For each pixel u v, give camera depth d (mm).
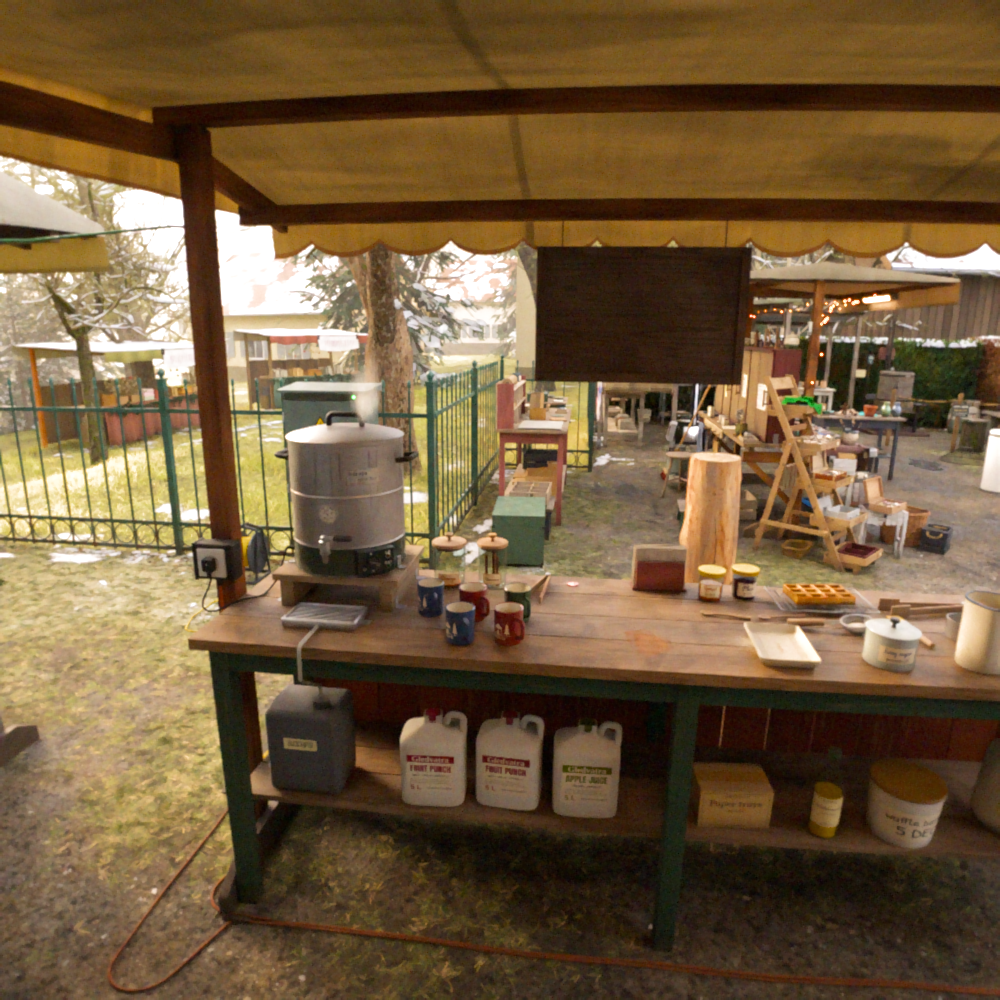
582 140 1822
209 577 1957
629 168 1957
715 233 2280
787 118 1667
